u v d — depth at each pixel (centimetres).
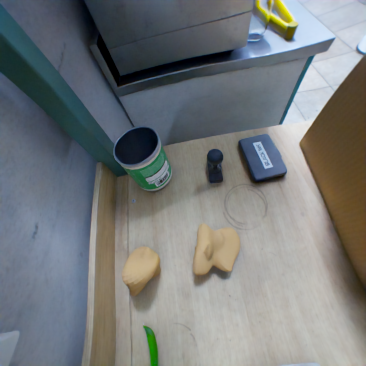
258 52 41.3
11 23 14.7
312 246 25.2
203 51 40.6
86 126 23.6
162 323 24.3
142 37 36.2
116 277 28.2
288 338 21.1
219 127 65.2
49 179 21.5
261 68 44.5
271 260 25.5
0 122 16.5
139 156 34.1
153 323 24.5
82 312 22.4
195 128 64.4
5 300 14.4
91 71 36.5
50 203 21.0
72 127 23.1
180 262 27.7
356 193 20.9
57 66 25.8
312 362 20.0
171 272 27.3
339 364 19.7
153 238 30.0
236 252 25.2
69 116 21.3
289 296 23.0
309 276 23.6
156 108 53.9
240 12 34.2
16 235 16.1
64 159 24.9
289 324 21.7
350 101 20.1
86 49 35.6
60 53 27.1
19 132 18.2
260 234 27.4
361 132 19.3
